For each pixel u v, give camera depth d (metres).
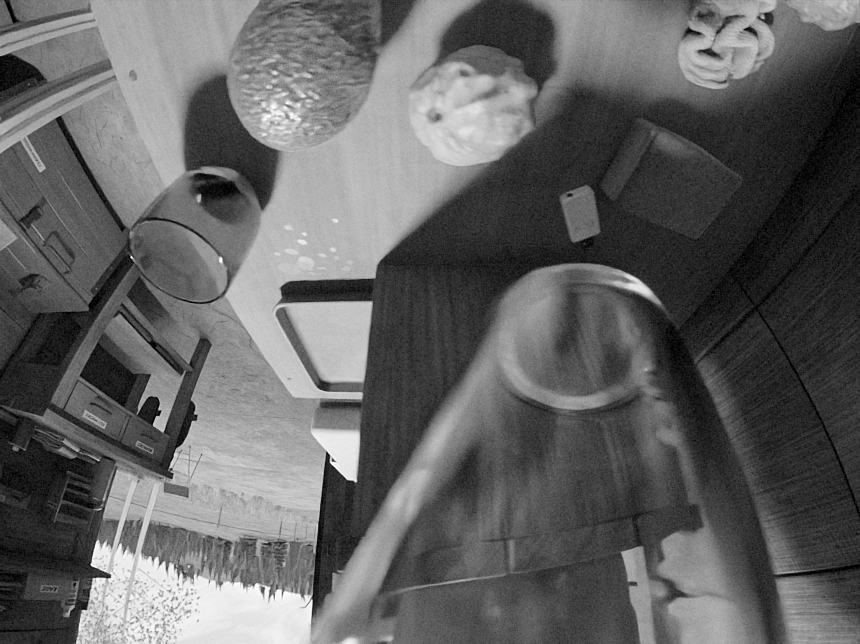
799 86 0.120
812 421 0.176
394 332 0.240
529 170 0.215
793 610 0.136
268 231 0.257
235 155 0.200
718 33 0.109
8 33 0.207
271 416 2.775
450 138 0.144
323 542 1.963
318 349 0.396
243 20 0.129
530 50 0.149
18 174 0.543
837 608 0.095
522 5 0.129
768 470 0.218
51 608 0.702
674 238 0.255
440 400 0.206
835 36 0.080
